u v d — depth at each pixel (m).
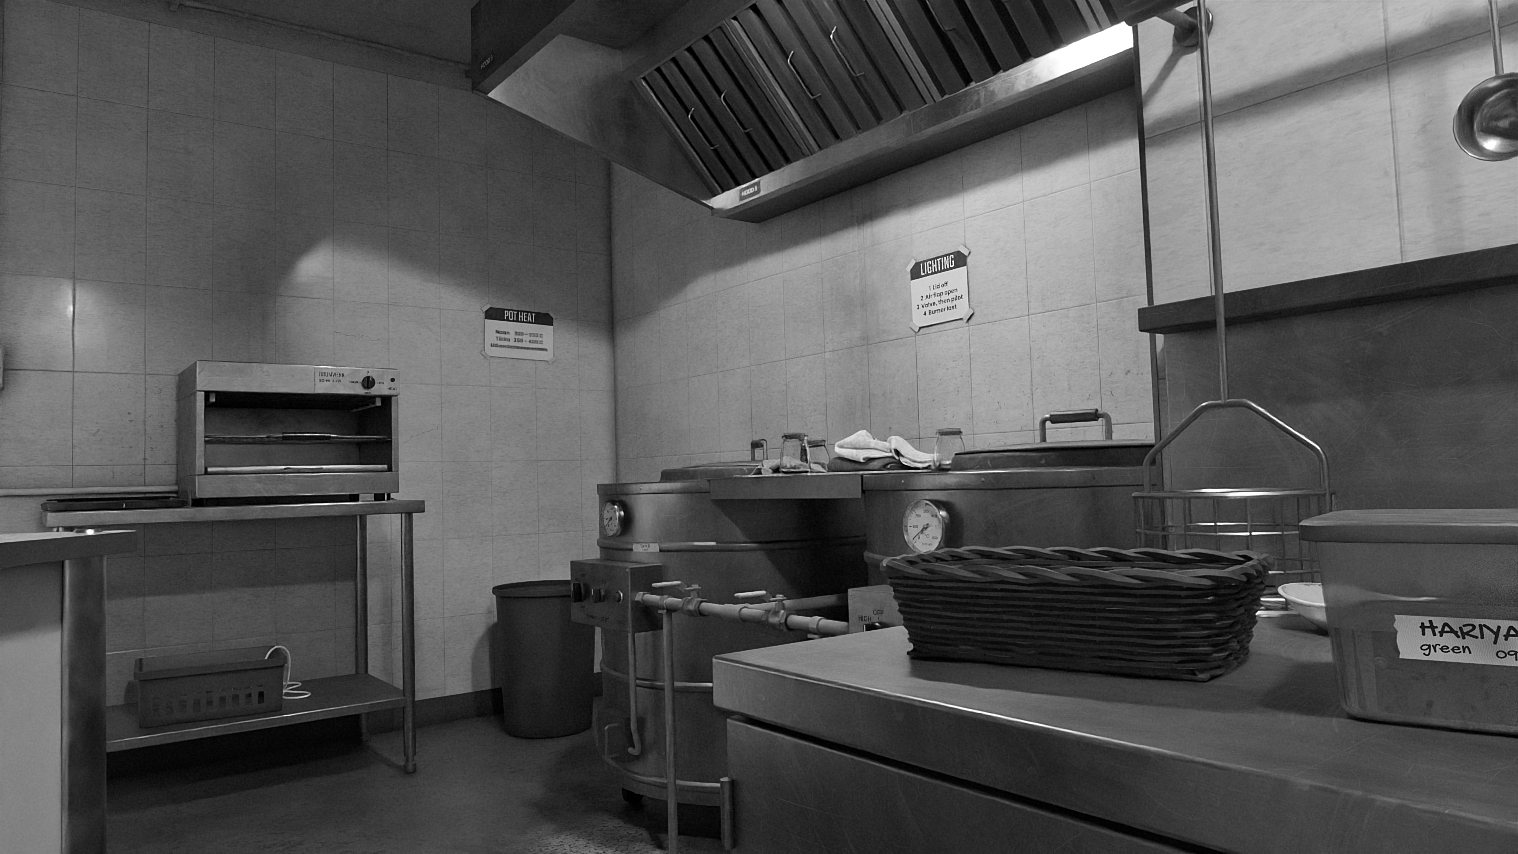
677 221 3.905
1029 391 2.554
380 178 3.738
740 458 3.554
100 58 3.205
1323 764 0.422
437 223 3.862
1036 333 2.538
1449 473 0.919
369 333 3.678
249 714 2.894
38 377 3.053
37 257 3.070
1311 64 1.060
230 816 2.711
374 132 3.735
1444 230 0.959
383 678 3.631
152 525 3.216
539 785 2.930
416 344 3.783
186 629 3.256
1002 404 2.623
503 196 4.038
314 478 3.102
